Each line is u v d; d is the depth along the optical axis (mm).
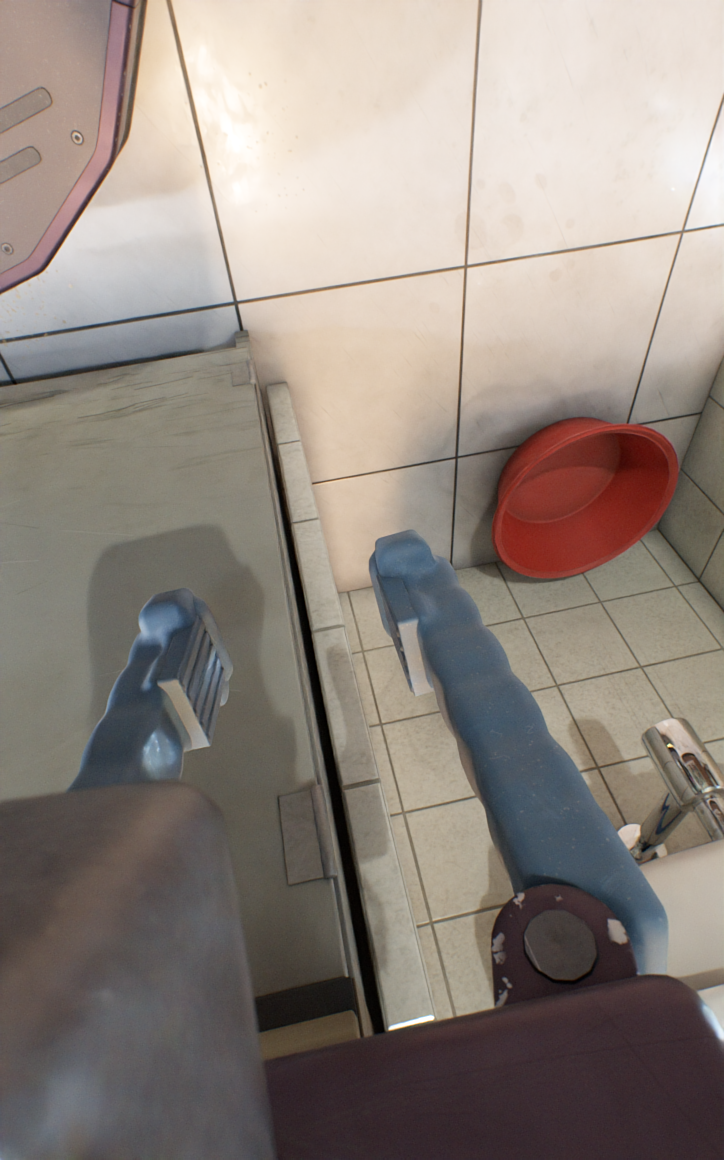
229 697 388
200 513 516
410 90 650
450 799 900
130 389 674
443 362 887
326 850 314
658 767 676
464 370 903
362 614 1157
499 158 711
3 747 376
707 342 947
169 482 550
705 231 821
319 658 529
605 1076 58
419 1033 66
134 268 721
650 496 1053
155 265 723
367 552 1136
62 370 791
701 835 835
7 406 671
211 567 471
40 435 624
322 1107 61
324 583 589
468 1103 59
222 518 509
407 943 375
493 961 79
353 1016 236
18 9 377
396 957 370
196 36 590
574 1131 56
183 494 536
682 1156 53
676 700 979
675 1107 56
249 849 322
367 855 413
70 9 381
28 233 457
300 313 797
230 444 583
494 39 634
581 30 643
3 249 461
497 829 105
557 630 1094
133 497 539
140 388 670
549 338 891
